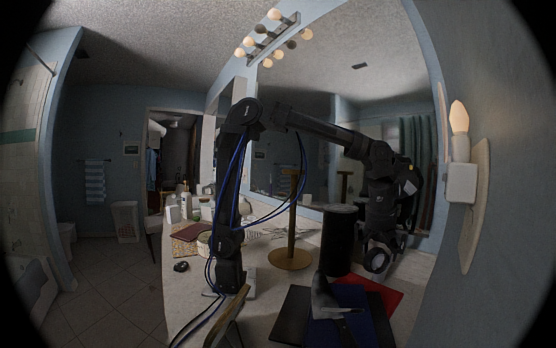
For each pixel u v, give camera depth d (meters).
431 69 0.268
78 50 0.506
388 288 0.314
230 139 0.307
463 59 0.073
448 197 0.097
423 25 0.238
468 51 0.054
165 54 1.264
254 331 0.219
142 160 1.974
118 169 1.732
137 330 0.542
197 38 1.146
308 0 0.585
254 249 0.563
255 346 0.185
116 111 1.590
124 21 0.572
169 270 0.357
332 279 0.390
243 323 0.236
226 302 0.289
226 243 0.312
